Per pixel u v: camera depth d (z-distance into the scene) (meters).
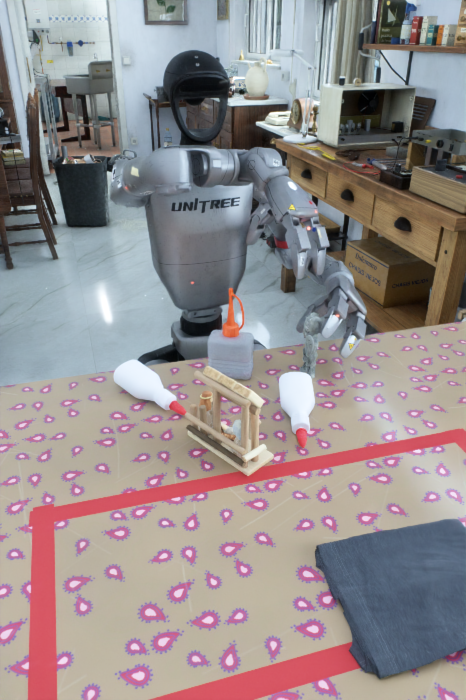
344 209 2.430
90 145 7.611
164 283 1.140
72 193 4.262
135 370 0.947
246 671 0.544
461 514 0.721
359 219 2.327
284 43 4.217
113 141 7.511
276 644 0.568
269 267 3.652
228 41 5.444
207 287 1.149
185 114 6.068
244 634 0.578
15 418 0.902
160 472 0.791
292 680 0.537
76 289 3.345
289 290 3.291
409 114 2.680
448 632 0.562
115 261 3.753
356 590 0.613
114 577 0.639
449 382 0.993
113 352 2.685
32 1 8.676
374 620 0.582
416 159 2.215
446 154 2.071
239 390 0.739
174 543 0.681
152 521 0.712
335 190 2.484
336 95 2.560
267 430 0.874
